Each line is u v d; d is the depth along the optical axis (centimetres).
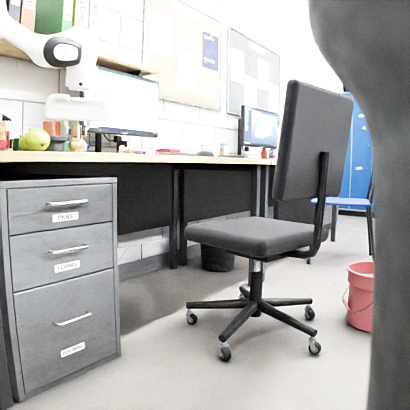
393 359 19.1
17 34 96.9
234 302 158.1
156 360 131.4
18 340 99.5
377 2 17.1
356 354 134.8
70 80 104.6
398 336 18.7
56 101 106.7
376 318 22.1
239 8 315.2
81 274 117.5
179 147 262.4
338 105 132.8
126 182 213.5
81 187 115.7
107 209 125.0
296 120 117.0
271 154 353.3
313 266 262.4
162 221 241.1
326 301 192.8
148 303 188.2
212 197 285.7
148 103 200.8
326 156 128.8
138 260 236.3
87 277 119.5
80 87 105.2
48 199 106.2
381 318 21.1
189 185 261.6
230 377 121.0
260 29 348.5
